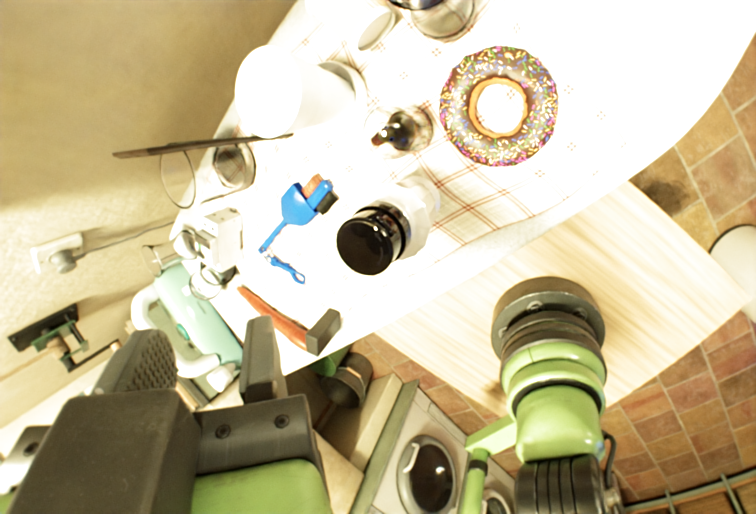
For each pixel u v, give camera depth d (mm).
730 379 1017
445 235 304
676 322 367
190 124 407
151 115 329
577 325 336
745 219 828
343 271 363
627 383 426
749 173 780
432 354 535
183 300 488
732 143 776
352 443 1234
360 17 210
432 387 1608
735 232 828
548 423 240
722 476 1160
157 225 561
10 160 195
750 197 801
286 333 409
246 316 481
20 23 129
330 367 1515
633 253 362
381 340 1599
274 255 399
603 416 1315
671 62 188
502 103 245
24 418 602
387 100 277
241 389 87
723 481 1138
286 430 70
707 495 1145
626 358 413
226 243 378
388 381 1594
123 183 380
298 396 81
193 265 492
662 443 1252
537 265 414
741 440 1078
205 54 320
